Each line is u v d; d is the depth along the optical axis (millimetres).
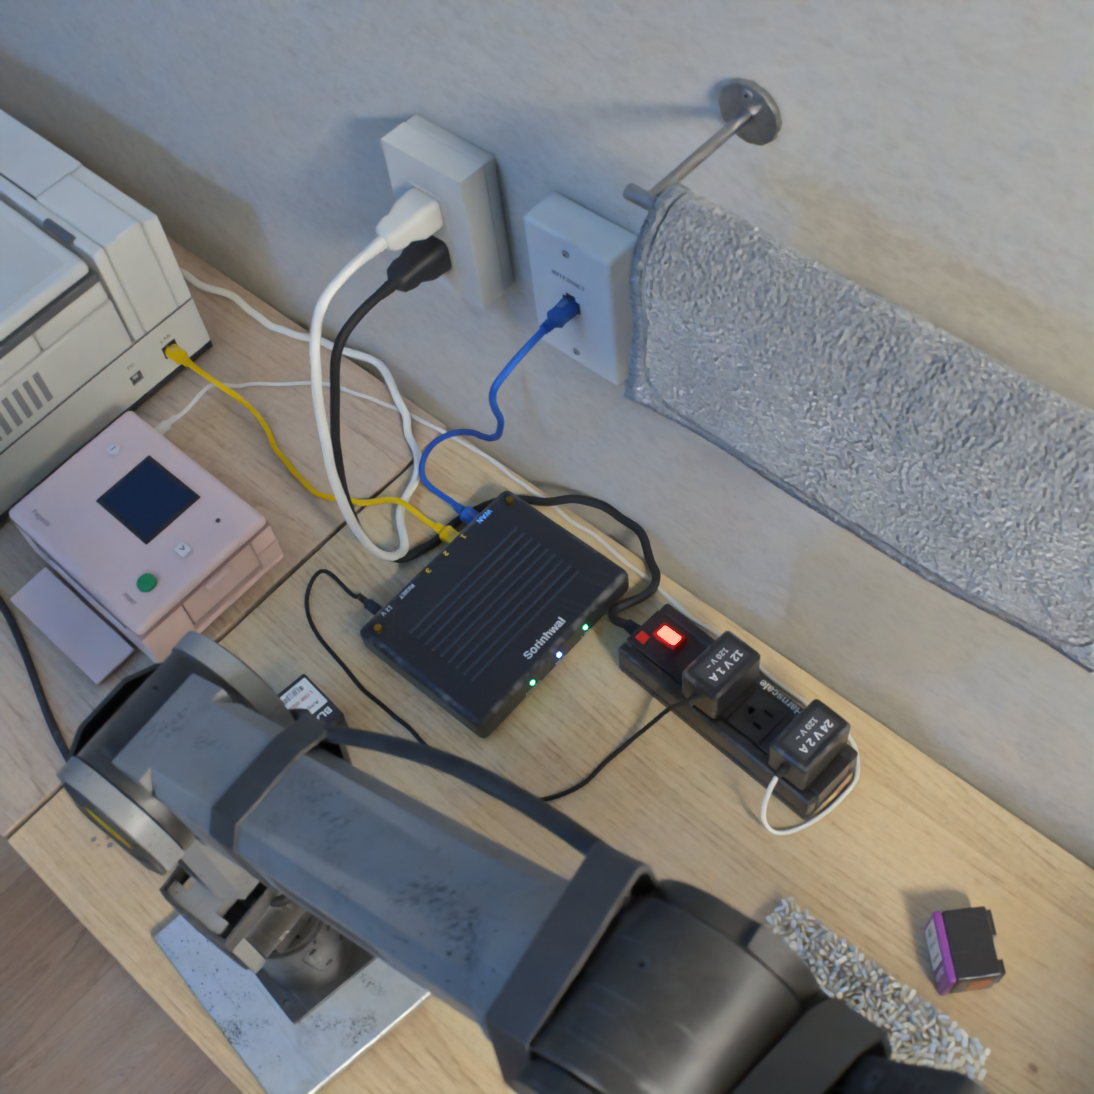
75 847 992
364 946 444
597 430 1022
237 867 728
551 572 1046
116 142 1307
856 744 980
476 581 1048
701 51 657
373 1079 883
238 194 1185
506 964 379
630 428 984
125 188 1381
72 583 1108
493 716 990
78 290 1081
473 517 1095
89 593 1055
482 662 1011
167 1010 920
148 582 1033
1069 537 556
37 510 1084
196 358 1232
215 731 515
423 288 1060
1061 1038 855
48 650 1086
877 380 573
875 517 644
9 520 1161
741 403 650
